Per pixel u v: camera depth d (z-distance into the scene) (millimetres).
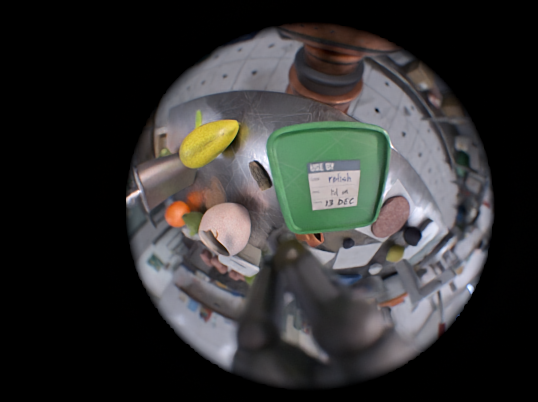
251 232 200
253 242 220
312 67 150
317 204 93
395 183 137
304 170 77
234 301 979
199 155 64
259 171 120
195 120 63
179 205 125
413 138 660
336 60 95
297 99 80
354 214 100
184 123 58
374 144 63
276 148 67
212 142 68
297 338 2066
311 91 277
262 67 321
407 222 189
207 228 85
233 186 141
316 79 189
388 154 63
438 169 782
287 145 66
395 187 141
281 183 82
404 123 592
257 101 76
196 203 158
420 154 744
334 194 88
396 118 586
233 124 78
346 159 72
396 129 656
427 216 182
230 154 113
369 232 199
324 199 90
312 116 93
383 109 564
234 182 138
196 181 129
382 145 62
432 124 452
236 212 124
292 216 102
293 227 107
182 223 133
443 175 810
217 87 327
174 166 57
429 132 538
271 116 91
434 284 94
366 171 76
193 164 66
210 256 266
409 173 124
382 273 396
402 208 150
